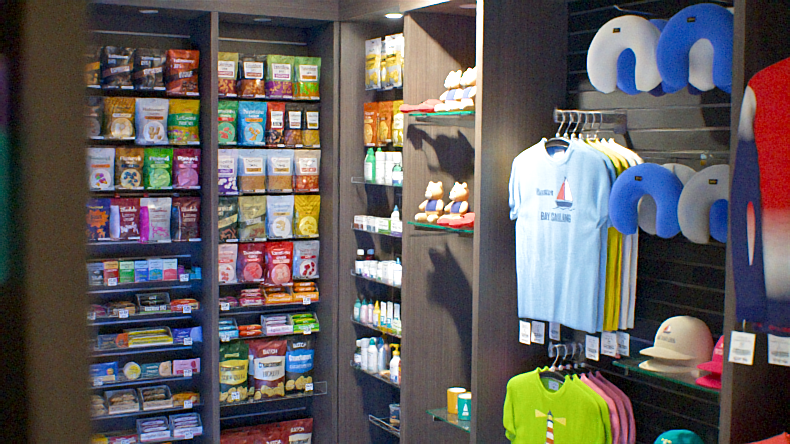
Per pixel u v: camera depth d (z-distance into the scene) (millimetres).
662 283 3363
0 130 565
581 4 3701
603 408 3302
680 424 3302
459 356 4312
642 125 3429
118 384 4586
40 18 515
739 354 2457
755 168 2407
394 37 4428
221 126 4530
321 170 4813
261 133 4631
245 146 4816
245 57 4582
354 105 4706
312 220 4792
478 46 3614
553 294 3427
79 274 534
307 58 4737
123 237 4357
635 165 3074
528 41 3692
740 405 2605
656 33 2880
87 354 539
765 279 2416
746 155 2417
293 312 4992
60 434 535
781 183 2368
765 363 2643
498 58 3630
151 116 4372
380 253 4833
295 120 4719
